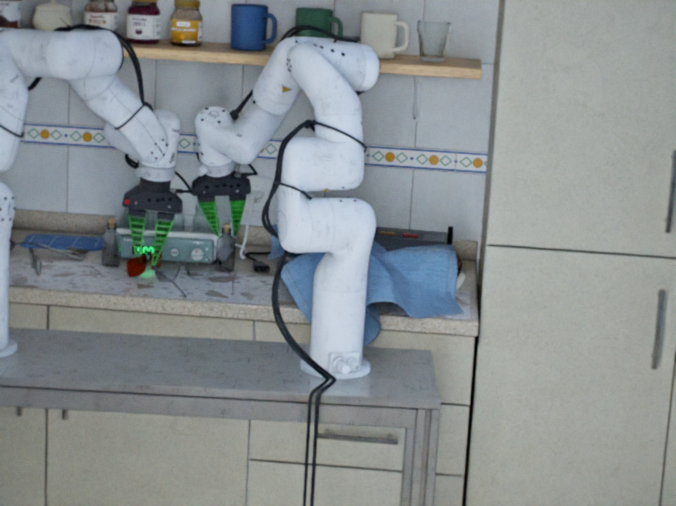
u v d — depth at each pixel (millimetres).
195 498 3292
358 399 2756
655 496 3308
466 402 3203
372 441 3192
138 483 3294
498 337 3260
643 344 3240
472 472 3327
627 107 3140
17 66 2885
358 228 2807
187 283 3312
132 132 3094
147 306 3188
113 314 3220
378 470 3250
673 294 3213
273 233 2834
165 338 3037
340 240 2804
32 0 3636
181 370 2844
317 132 2838
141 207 3305
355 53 2899
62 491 3311
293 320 3171
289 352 2992
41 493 3316
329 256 2854
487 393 3287
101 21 3489
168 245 3469
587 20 3109
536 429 3296
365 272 2847
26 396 2758
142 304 3188
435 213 3671
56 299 3199
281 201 2797
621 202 3181
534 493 3326
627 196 3178
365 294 2868
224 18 3612
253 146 3160
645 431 3279
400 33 3589
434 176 3653
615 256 3206
